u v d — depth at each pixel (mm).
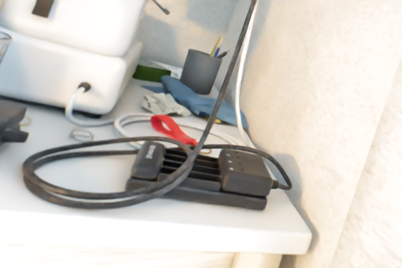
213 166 372
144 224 267
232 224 305
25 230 233
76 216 247
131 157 370
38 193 252
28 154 307
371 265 254
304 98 478
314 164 400
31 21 393
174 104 607
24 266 262
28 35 398
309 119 446
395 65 322
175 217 286
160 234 272
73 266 276
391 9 355
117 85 445
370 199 275
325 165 378
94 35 422
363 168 296
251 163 369
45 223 238
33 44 398
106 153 348
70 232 245
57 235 242
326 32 479
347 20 434
